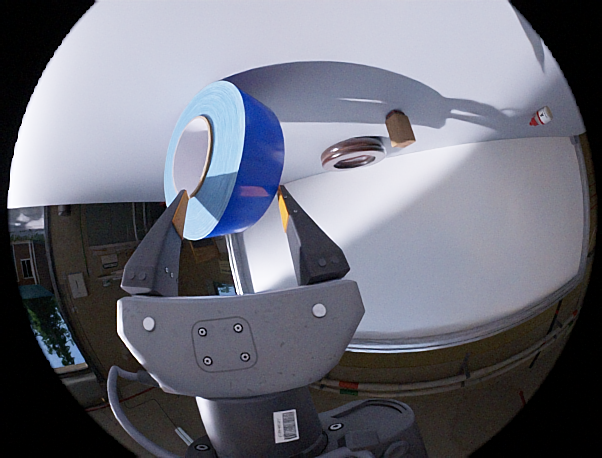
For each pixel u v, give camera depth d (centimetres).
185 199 11.2
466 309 34.5
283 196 12.6
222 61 9.9
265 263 70.2
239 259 76.0
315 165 47.0
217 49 8.5
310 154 37.7
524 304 20.0
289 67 12.5
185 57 8.0
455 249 38.0
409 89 15.8
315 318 5.9
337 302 6.6
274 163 12.4
